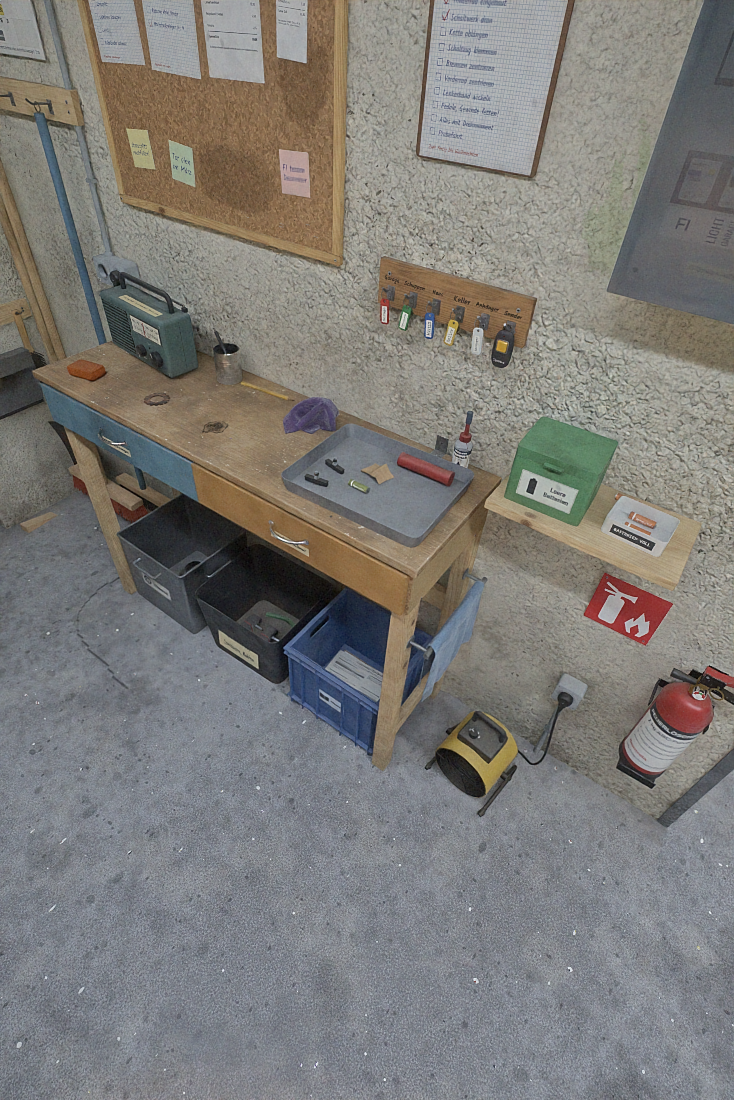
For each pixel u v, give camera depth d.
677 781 1.496
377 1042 1.251
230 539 2.099
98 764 1.667
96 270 1.654
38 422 2.270
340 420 1.418
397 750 1.745
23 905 1.403
